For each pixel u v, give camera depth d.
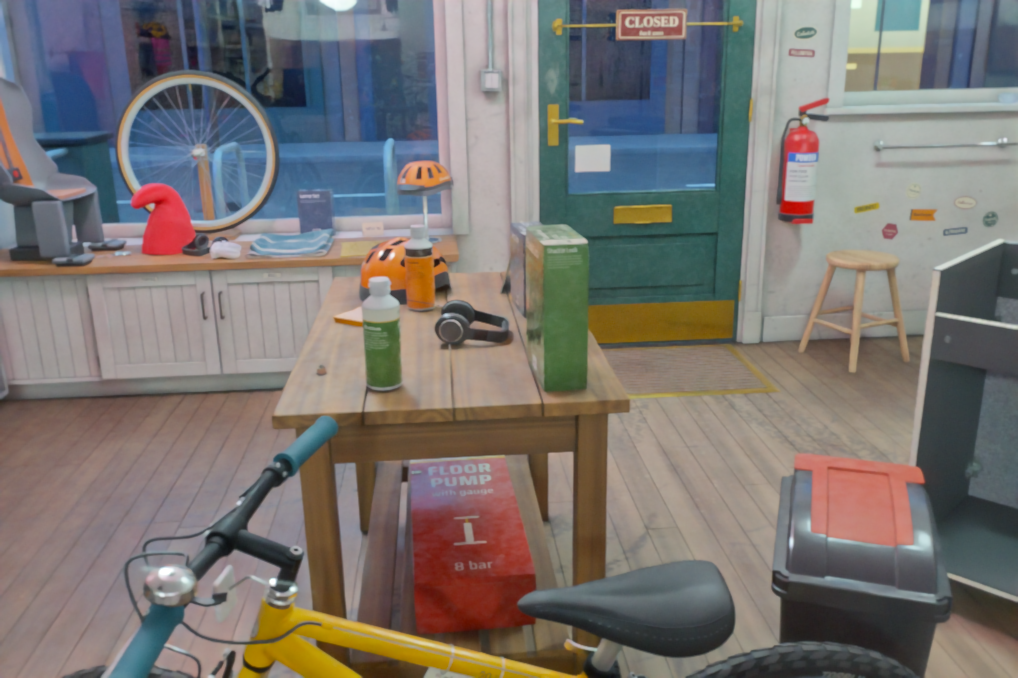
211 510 2.695
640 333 4.136
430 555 1.816
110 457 3.076
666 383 3.663
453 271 3.574
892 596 1.435
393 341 1.554
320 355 1.777
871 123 3.936
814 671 1.213
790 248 4.075
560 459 3.002
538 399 1.525
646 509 2.653
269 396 3.616
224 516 1.088
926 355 2.011
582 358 1.548
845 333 4.204
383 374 1.563
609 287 4.068
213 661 2.011
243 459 3.040
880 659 1.237
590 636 1.700
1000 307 2.294
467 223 3.908
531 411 1.512
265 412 3.449
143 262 3.476
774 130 3.911
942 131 3.972
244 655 1.133
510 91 3.751
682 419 3.308
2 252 3.720
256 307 3.542
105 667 1.204
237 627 2.131
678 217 3.992
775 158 3.948
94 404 3.564
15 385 3.610
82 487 2.859
